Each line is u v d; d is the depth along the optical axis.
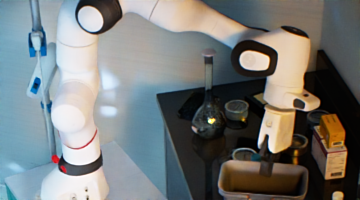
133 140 3.461
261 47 2.201
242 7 2.920
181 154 2.641
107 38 3.235
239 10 2.931
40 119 3.618
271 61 2.197
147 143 3.438
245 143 2.648
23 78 3.531
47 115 2.856
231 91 2.865
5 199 3.981
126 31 3.180
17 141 3.751
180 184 2.794
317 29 2.846
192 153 2.638
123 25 3.171
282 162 2.560
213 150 2.638
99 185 2.723
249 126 2.710
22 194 2.828
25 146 3.747
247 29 2.325
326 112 2.668
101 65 3.319
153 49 3.173
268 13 2.891
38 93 2.898
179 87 3.218
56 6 3.255
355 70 2.598
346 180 2.469
